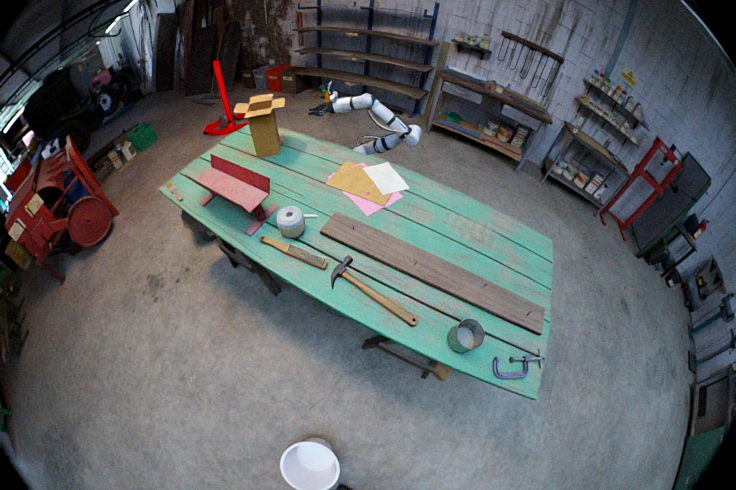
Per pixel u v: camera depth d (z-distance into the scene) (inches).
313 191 40.41
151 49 170.07
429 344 26.83
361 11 92.41
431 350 26.40
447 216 39.16
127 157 93.10
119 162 89.13
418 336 27.38
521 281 32.55
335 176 42.77
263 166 43.99
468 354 26.12
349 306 29.17
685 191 42.02
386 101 133.11
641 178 70.36
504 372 24.59
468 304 30.10
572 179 93.93
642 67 35.72
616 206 91.98
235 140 49.81
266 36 124.75
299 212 32.55
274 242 33.17
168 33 124.00
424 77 109.54
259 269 51.32
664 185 54.16
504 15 63.89
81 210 48.62
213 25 118.03
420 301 30.28
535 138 84.54
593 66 55.41
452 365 25.33
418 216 38.62
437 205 40.50
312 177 42.59
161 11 117.98
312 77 141.03
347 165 44.92
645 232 73.54
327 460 37.73
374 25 97.02
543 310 28.72
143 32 139.40
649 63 31.07
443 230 37.29
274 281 57.11
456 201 41.56
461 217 39.31
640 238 77.01
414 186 42.93
